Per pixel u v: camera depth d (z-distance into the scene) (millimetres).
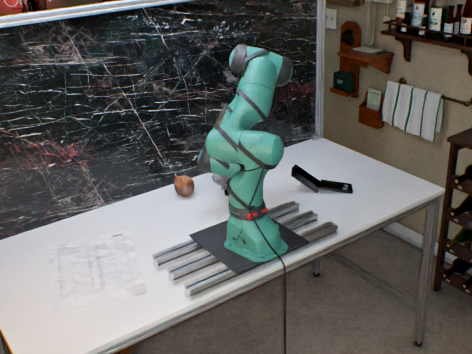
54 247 2066
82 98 2136
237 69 1956
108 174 2301
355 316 2907
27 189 2125
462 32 2713
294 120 2795
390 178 2470
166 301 1766
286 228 2038
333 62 3609
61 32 2015
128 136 2298
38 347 1602
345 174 2521
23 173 2097
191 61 2356
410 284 3127
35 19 1923
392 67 3244
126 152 2316
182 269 1845
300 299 3045
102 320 1696
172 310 1726
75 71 2088
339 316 2911
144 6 2131
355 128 3613
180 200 2357
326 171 2555
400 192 2352
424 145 3215
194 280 1789
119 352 2569
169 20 2240
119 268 1933
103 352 1636
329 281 3177
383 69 3226
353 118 3603
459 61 2892
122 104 2238
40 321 1702
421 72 3095
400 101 3172
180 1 2209
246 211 1880
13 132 2029
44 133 2095
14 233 2151
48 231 2170
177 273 1831
